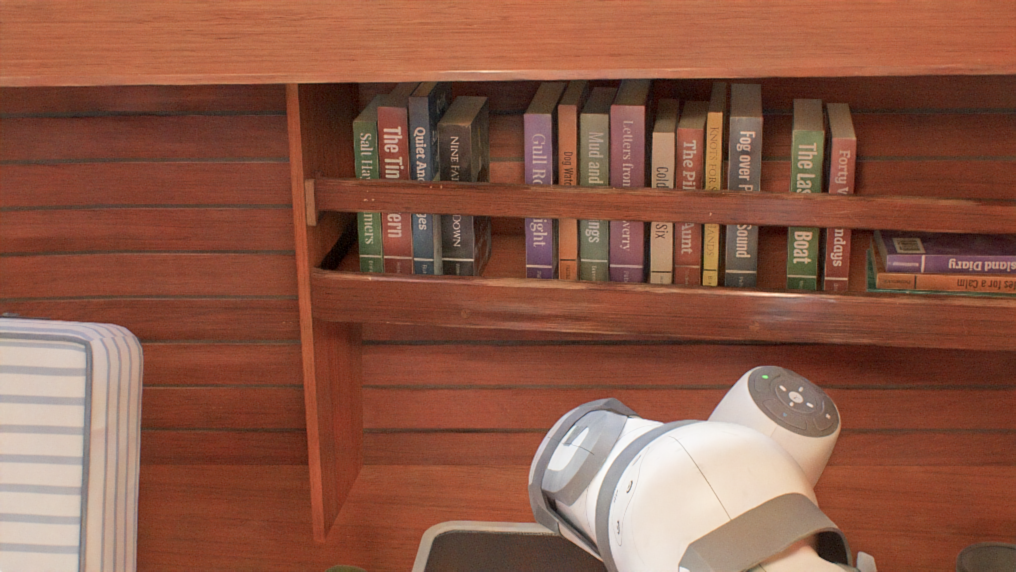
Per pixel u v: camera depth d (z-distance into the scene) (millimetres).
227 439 2016
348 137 1878
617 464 945
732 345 1970
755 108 1689
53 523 1269
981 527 1854
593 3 1364
